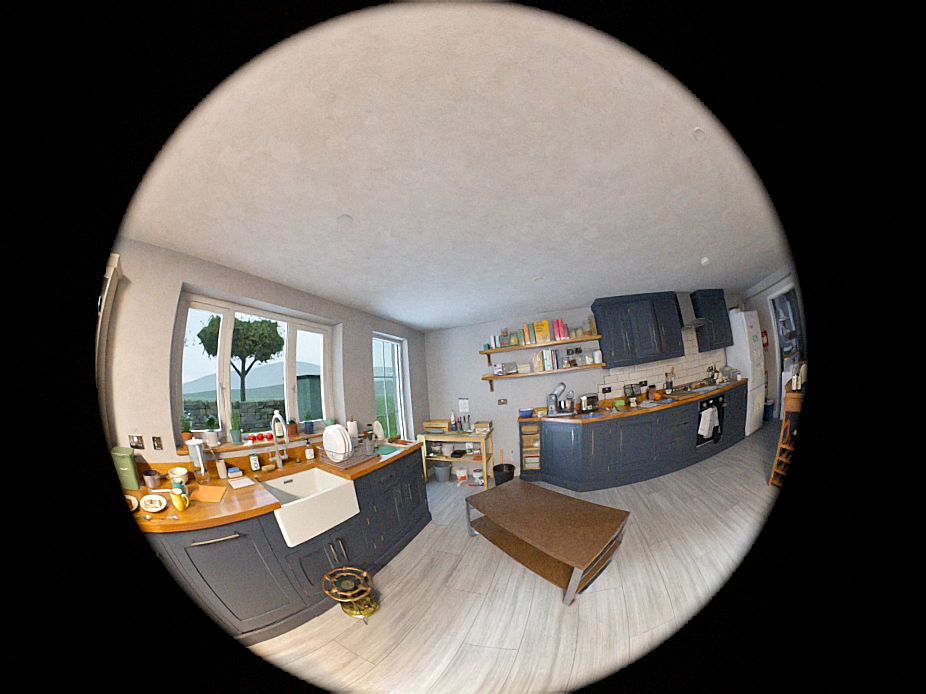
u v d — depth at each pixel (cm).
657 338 197.6
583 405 241.0
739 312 112.4
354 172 64.2
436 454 310.1
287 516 68.7
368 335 238.6
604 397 248.8
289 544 61.9
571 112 35.1
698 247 86.1
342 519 99.5
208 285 77.5
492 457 293.6
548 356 268.8
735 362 126.3
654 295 199.1
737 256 61.3
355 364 214.9
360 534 109.7
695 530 48.6
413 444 189.9
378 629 48.3
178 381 62.0
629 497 147.1
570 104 31.6
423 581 99.6
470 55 18.1
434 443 324.3
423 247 130.3
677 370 202.1
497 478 253.0
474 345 328.9
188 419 61.8
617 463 183.9
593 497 175.5
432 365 352.9
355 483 120.0
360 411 211.7
